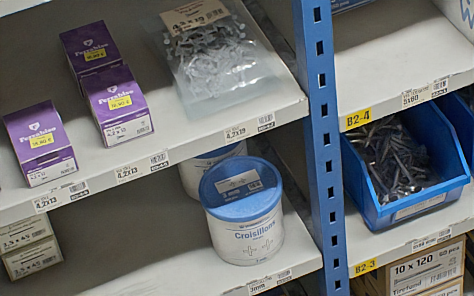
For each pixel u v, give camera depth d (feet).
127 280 5.039
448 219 5.302
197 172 5.170
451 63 4.625
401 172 5.459
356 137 5.694
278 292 5.807
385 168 5.450
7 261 4.990
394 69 4.637
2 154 4.290
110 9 4.871
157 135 4.272
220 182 4.916
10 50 4.742
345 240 5.013
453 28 4.783
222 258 5.055
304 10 4.022
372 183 5.393
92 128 4.339
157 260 5.103
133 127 4.217
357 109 4.493
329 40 4.167
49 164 4.097
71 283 5.062
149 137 4.268
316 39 4.138
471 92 5.803
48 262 5.106
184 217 5.273
